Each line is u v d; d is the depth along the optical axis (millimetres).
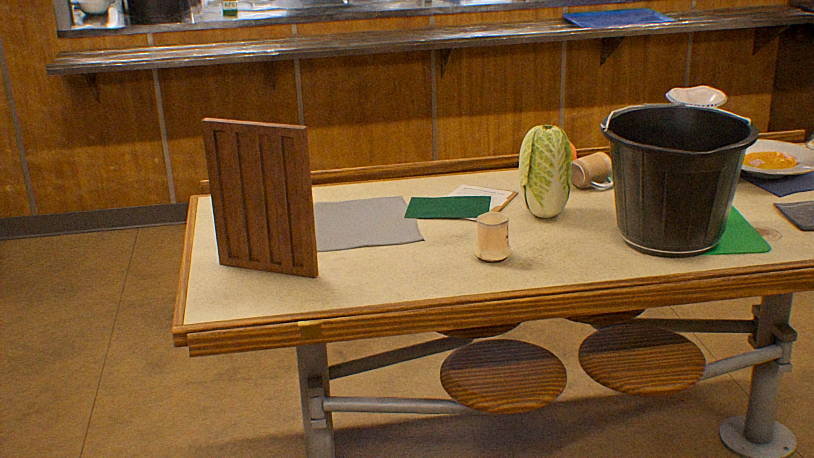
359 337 1937
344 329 1924
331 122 4250
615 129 2183
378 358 2525
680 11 4282
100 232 4258
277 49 3772
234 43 3971
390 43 3832
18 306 3626
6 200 4156
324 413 2366
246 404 2968
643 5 4266
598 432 2776
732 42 4404
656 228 2071
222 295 2013
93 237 4209
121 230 4271
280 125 1960
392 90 4236
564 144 2251
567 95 4377
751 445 2677
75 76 3995
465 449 2723
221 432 2837
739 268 2051
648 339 2377
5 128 4034
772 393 2616
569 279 2029
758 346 2585
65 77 3990
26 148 4081
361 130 4287
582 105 4409
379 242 2231
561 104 4388
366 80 4200
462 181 2588
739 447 2671
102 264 3947
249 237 2102
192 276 2102
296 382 3075
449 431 2805
